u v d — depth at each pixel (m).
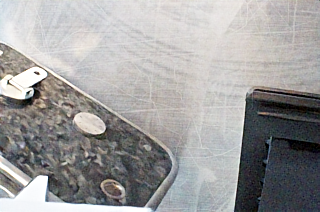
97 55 0.220
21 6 0.222
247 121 0.207
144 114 0.226
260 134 0.208
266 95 0.195
